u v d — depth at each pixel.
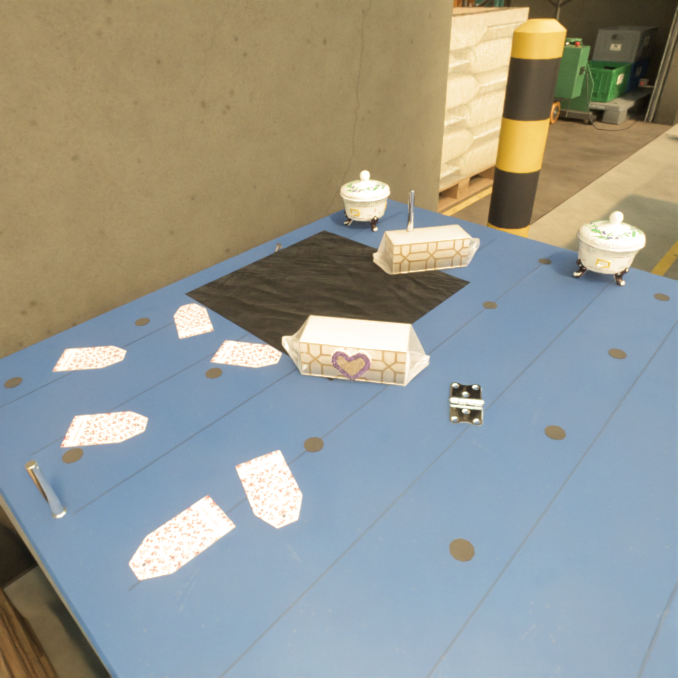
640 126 4.262
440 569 0.526
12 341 0.968
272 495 0.609
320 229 1.252
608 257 0.937
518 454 0.647
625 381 0.753
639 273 1.015
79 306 1.041
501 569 0.523
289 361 0.824
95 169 0.962
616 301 0.933
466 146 2.813
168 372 0.812
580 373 0.771
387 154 1.591
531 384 0.755
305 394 0.757
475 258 1.094
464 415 0.704
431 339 0.858
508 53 2.770
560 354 0.811
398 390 0.756
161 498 0.612
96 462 0.663
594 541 0.544
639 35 4.373
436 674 0.446
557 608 0.488
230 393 0.765
